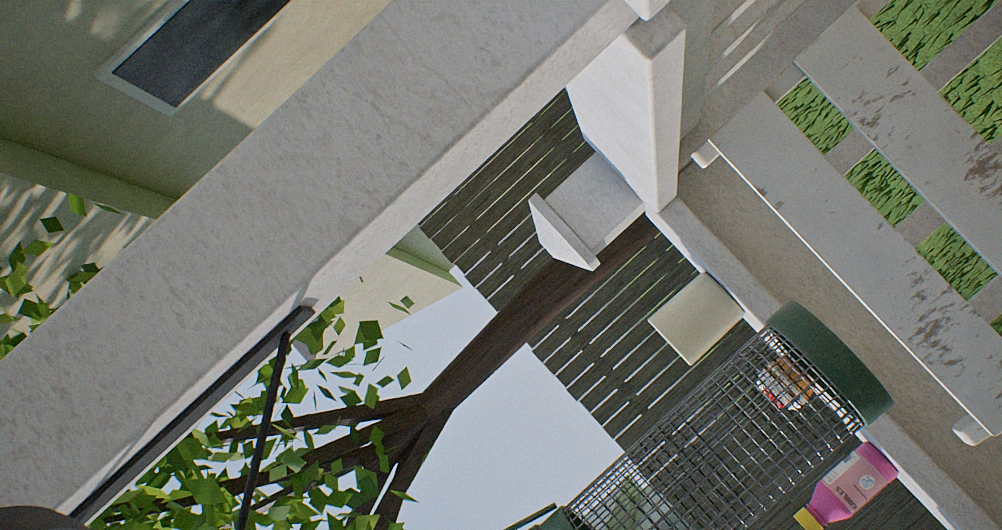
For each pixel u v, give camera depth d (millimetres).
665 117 1049
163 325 760
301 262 753
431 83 751
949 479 1534
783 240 1630
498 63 747
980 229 1324
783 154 1372
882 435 1547
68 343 767
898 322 1379
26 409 767
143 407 758
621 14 787
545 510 765
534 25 746
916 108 1313
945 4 2985
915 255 1354
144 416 757
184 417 785
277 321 775
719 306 1599
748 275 1582
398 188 749
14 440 766
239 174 762
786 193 1383
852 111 1335
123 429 758
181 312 759
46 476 762
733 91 1627
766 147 1377
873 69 1317
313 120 759
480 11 751
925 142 1319
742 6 1219
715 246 1590
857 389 715
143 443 779
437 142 748
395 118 752
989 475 1578
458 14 752
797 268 1625
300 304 782
